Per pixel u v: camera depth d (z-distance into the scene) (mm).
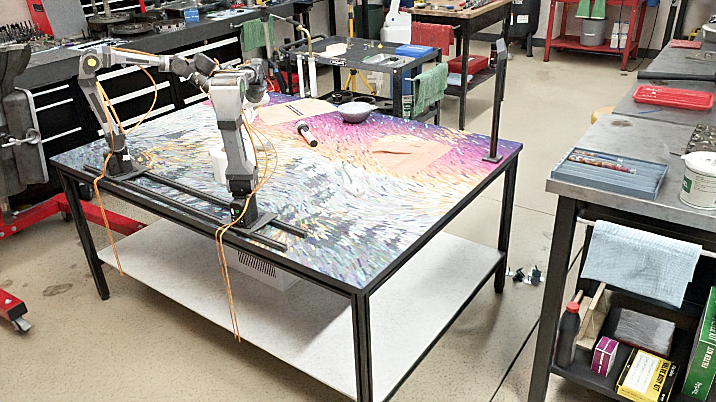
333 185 1904
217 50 3929
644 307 2357
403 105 2955
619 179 1445
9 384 2119
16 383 2122
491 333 2256
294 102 2696
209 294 2186
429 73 2757
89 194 3434
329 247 1567
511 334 2247
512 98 4784
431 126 2349
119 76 3363
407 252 1557
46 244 2999
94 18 3510
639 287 1405
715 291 1817
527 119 4334
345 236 1615
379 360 1839
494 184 3398
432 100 2915
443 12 3844
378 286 1488
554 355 1850
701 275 2213
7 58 2239
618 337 1926
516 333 2250
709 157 1319
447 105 4694
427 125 2361
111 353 2244
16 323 2343
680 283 1344
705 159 1310
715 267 2255
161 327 2370
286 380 2080
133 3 3891
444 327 1987
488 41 6608
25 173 2471
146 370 2154
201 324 2377
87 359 2220
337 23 6277
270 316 2055
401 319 2012
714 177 1267
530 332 2255
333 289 1482
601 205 1473
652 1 5115
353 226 1662
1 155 2385
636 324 1967
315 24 5971
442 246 2416
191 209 1754
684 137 1691
